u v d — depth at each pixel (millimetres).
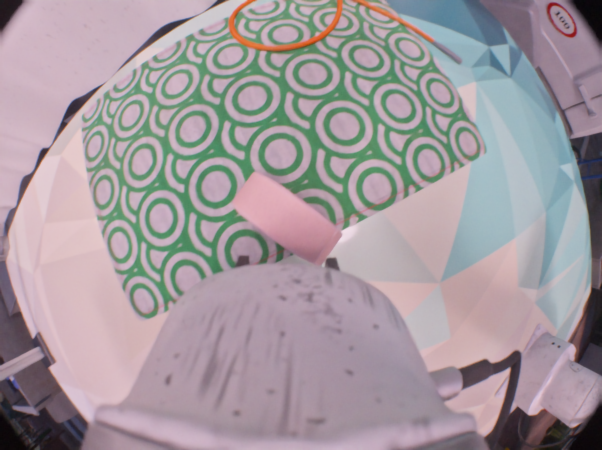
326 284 56
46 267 194
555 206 199
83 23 95
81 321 195
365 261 197
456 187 197
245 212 128
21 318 367
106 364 196
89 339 195
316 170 192
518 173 197
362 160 192
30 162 179
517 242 198
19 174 177
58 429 1062
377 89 192
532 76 197
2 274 292
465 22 195
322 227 129
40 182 193
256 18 190
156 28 189
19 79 77
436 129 192
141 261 191
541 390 125
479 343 199
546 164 198
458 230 197
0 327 223
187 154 191
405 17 195
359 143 192
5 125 89
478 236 197
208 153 191
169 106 190
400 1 194
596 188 1087
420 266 197
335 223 192
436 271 197
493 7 366
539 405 120
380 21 191
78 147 193
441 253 197
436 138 192
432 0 195
